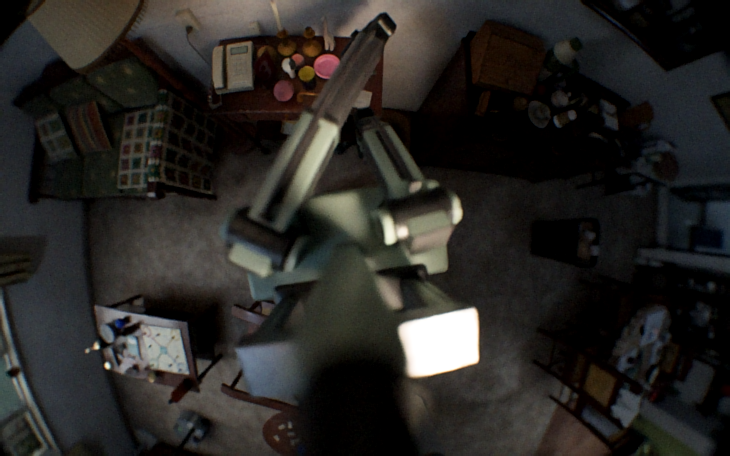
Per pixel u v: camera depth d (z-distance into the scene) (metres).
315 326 0.130
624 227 1.912
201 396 1.715
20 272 0.757
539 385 1.975
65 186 1.056
